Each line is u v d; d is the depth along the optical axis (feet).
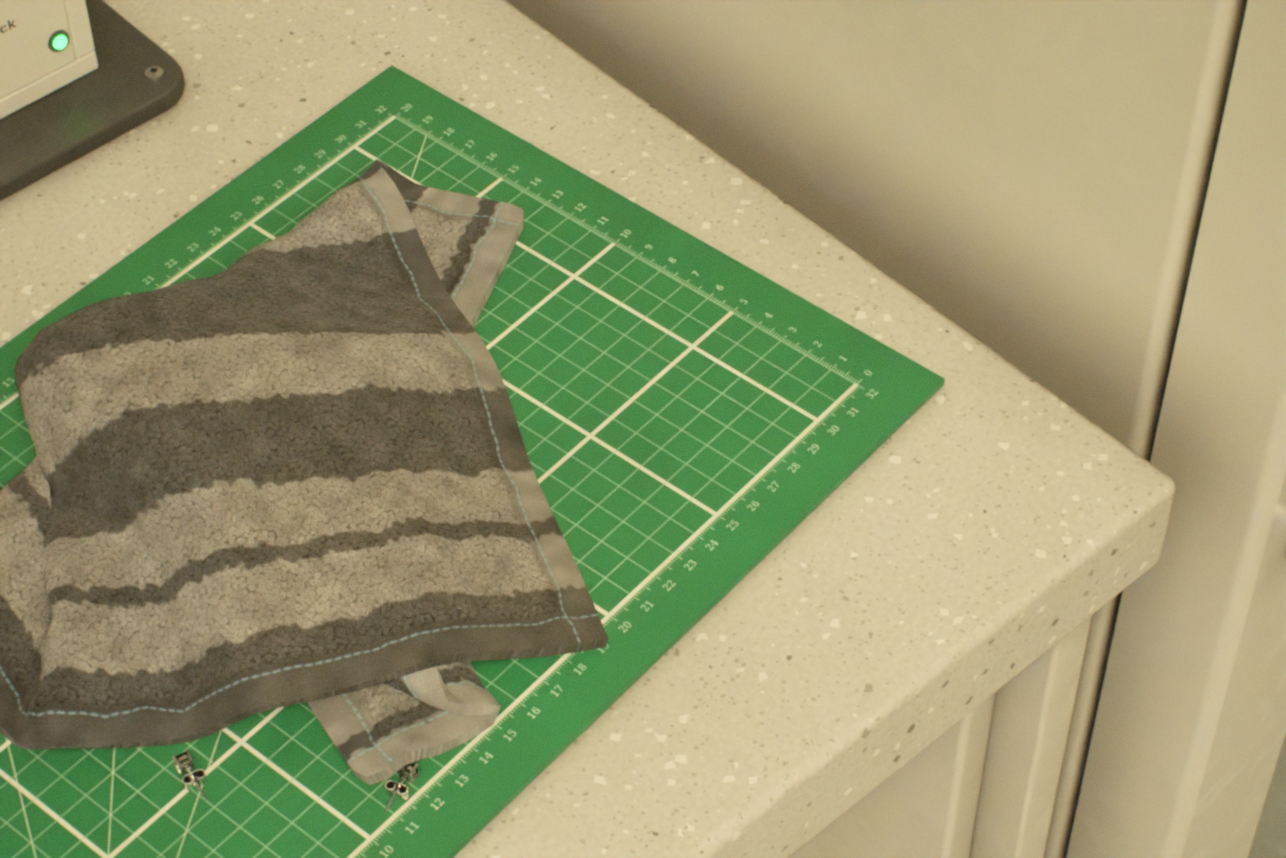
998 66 2.615
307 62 3.071
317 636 2.392
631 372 2.710
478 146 2.950
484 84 3.041
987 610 2.510
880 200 2.890
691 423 2.661
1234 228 2.480
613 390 2.693
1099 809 3.206
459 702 2.389
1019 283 2.772
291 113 3.010
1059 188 2.640
